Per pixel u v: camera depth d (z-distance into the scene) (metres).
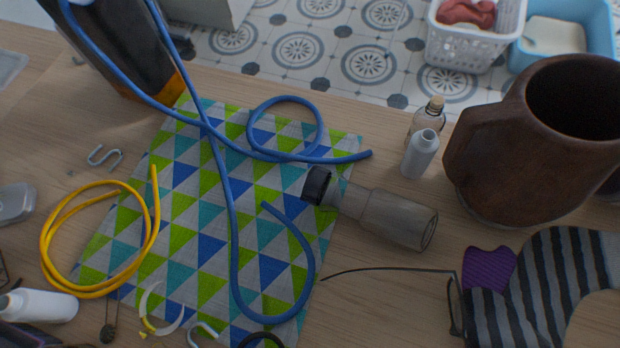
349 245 0.409
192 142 0.492
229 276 0.401
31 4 1.309
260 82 0.538
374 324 0.368
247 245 0.416
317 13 1.921
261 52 1.820
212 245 0.419
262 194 0.445
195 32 1.936
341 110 0.500
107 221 0.446
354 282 0.389
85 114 0.539
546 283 0.367
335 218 0.422
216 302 0.388
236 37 1.889
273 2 1.996
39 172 0.496
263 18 1.941
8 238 0.452
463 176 0.353
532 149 0.276
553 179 0.285
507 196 0.326
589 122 0.322
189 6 1.856
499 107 0.278
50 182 0.487
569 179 0.280
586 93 0.308
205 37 1.910
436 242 0.402
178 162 0.478
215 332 0.369
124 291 0.403
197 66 0.566
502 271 0.377
